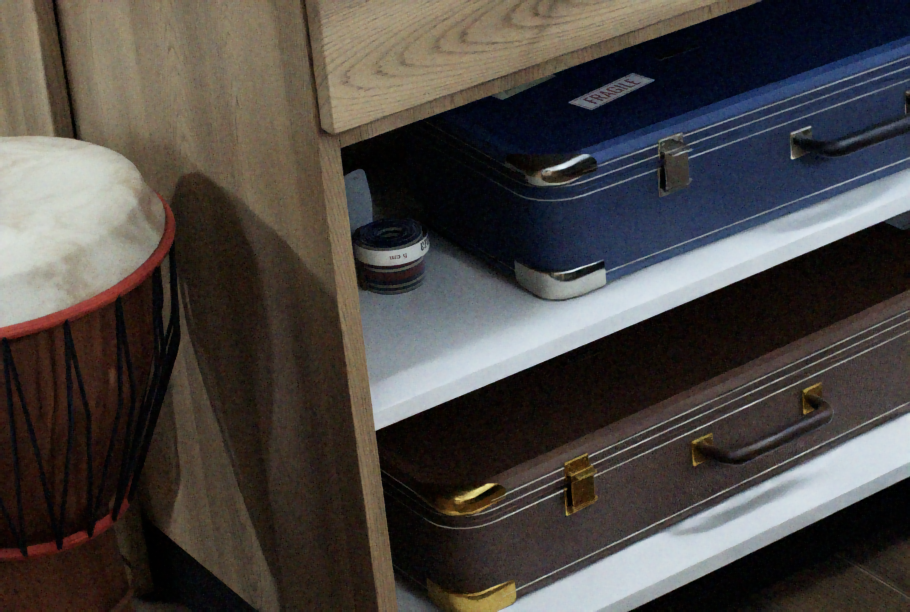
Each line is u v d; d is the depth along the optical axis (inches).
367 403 87.05
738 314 104.20
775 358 101.05
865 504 105.83
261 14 82.73
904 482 106.74
